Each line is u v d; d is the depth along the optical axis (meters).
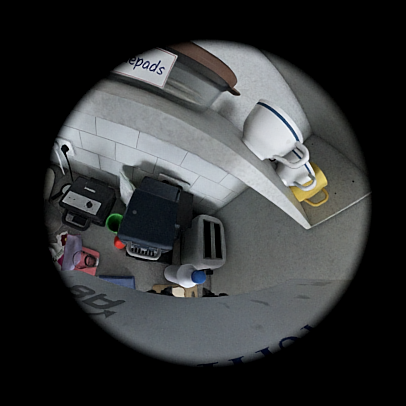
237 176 0.087
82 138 0.232
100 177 0.419
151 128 0.051
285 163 0.104
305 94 0.129
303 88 0.117
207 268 0.415
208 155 0.071
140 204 0.269
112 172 0.408
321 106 0.117
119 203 0.467
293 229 0.285
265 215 0.404
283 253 0.287
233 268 0.445
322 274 0.159
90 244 0.291
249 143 0.124
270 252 0.330
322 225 0.205
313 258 0.198
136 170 0.421
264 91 0.180
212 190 0.556
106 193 0.353
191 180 0.496
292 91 0.158
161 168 0.429
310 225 0.218
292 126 0.076
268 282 0.284
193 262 0.405
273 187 0.097
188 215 0.388
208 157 0.072
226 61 0.127
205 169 0.447
